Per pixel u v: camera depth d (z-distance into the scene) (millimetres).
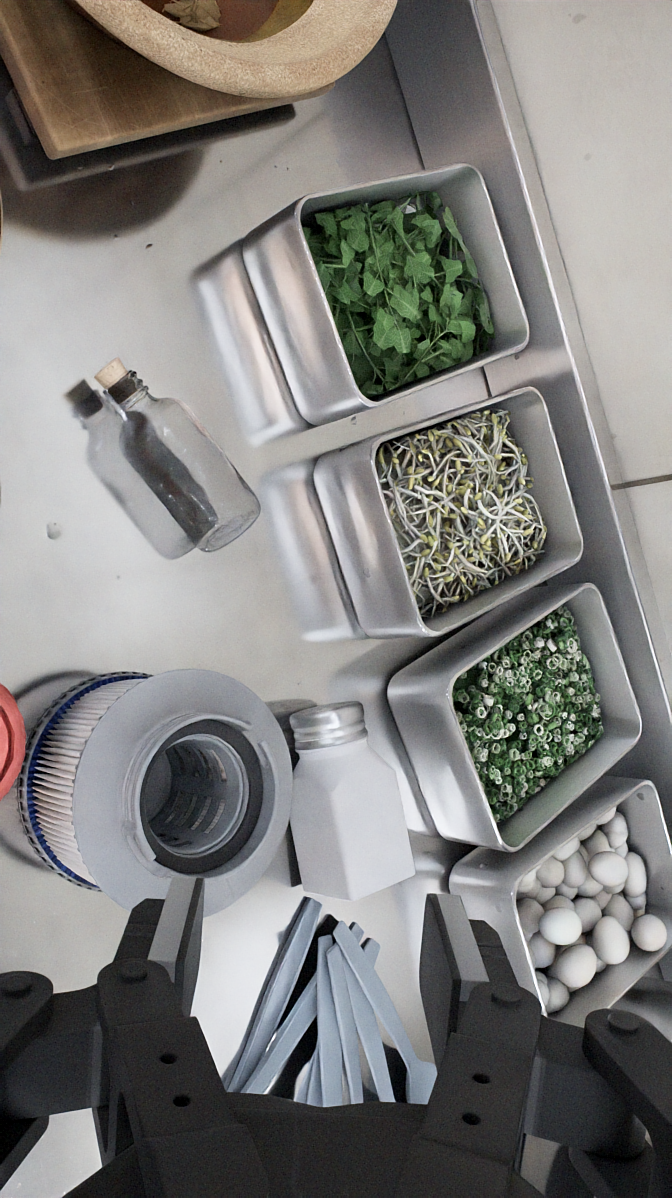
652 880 664
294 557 545
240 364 532
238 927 510
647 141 536
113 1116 144
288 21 475
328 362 513
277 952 523
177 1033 142
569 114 564
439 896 206
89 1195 119
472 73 572
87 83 459
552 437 598
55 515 465
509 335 601
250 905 515
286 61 444
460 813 566
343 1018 517
